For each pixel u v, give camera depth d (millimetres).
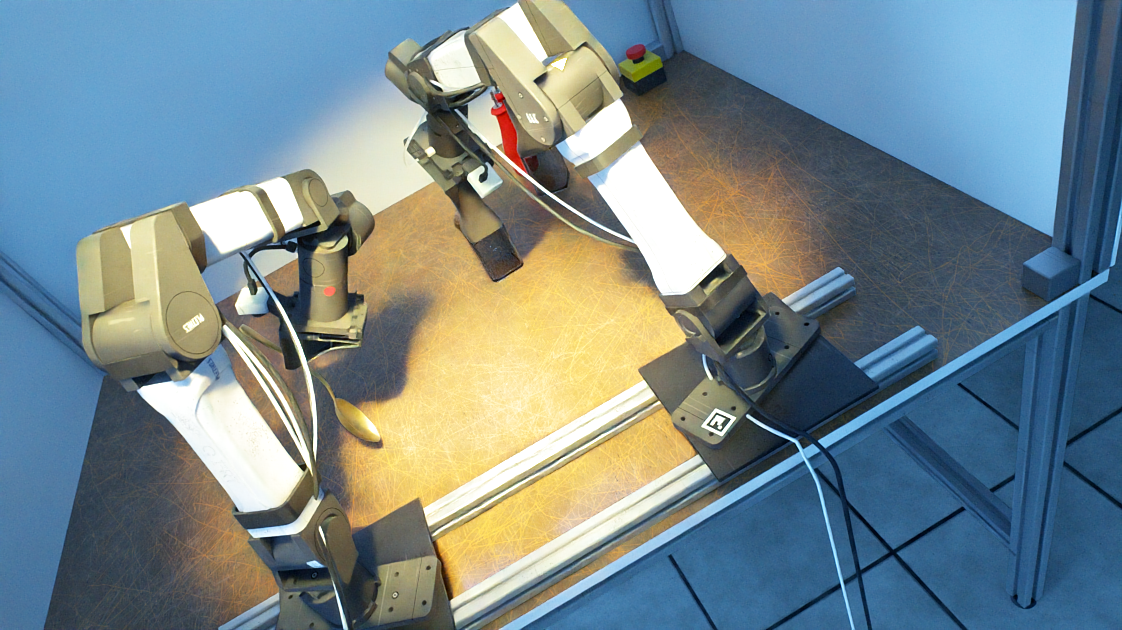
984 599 1378
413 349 1157
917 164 1008
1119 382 1572
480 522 866
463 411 1013
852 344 846
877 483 1615
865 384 759
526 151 1272
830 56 1062
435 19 1371
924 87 912
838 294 890
